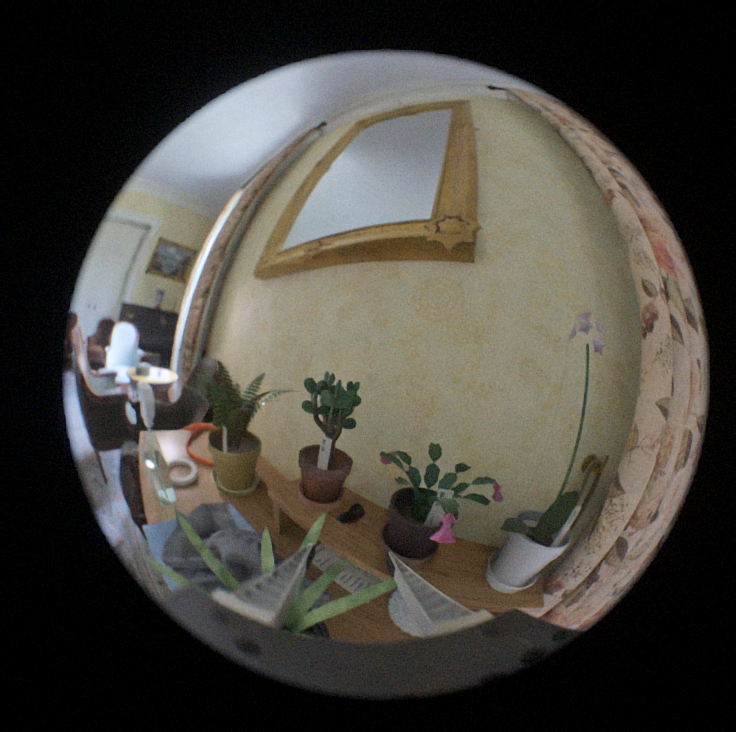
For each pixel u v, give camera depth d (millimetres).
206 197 1583
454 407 323
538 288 265
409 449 352
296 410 490
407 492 265
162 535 91
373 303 409
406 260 382
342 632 101
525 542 135
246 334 669
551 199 226
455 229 273
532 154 216
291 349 516
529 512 195
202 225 2036
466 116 244
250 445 399
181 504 191
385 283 400
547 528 155
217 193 1609
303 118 672
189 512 190
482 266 312
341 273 459
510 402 282
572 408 230
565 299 240
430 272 357
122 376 740
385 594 195
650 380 81
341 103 537
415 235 310
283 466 510
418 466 341
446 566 190
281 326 551
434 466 262
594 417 206
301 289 525
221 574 63
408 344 368
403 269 384
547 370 257
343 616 134
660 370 64
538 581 118
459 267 332
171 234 1487
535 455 253
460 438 314
